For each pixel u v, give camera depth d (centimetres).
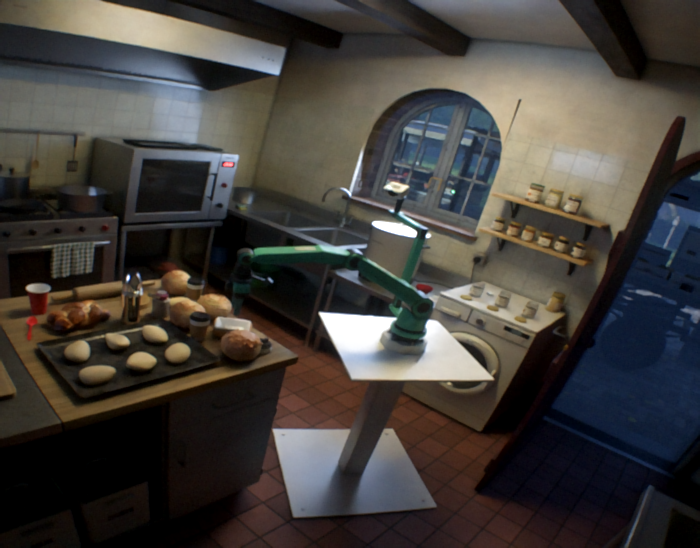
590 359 404.2
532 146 272.2
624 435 280.0
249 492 183.0
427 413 273.9
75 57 259.3
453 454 237.1
